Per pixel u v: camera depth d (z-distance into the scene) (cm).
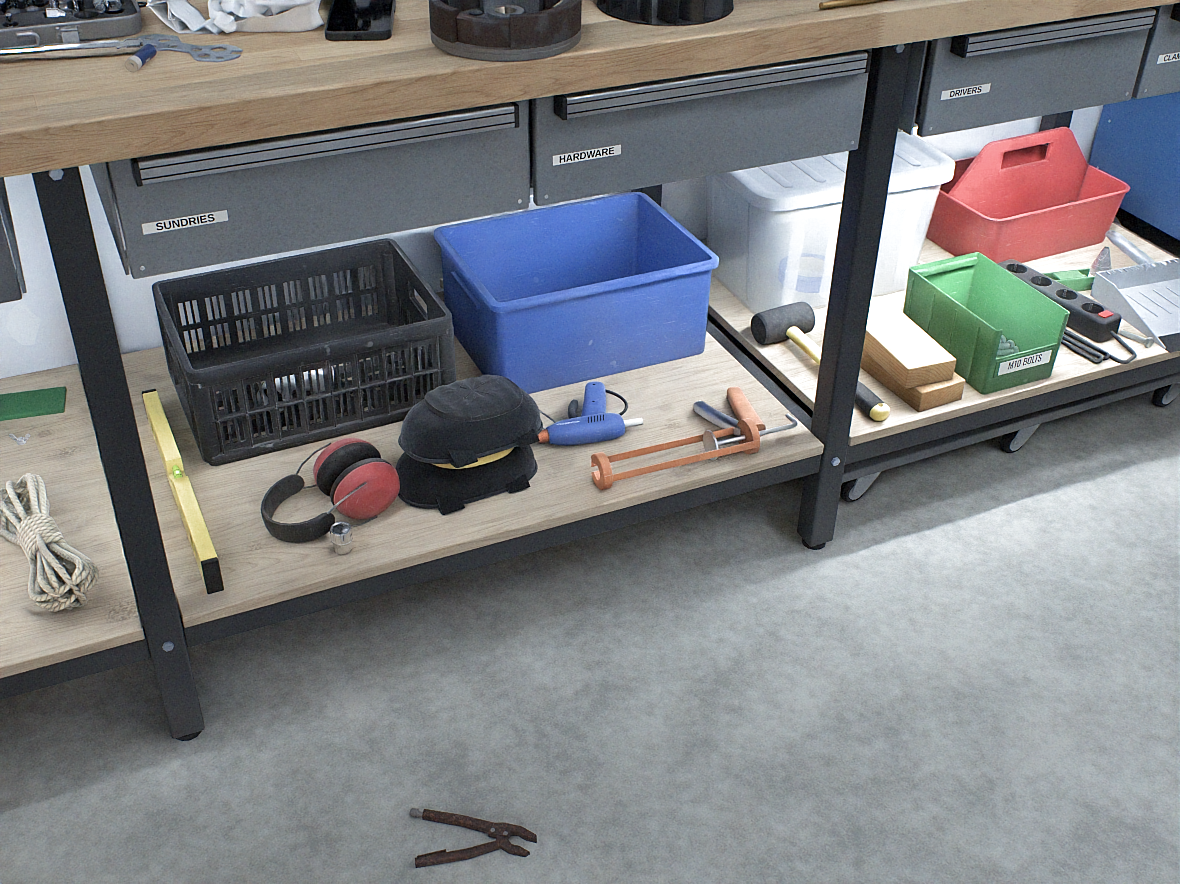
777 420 203.7
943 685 187.1
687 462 189.7
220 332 227.7
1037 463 232.4
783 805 169.1
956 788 171.7
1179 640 195.4
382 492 179.0
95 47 137.3
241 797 169.2
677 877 159.8
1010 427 226.6
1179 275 243.5
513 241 224.8
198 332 226.0
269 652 191.1
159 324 205.9
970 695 185.6
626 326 209.6
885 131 170.6
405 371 212.1
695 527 216.3
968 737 179.1
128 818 166.2
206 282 206.3
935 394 205.4
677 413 205.0
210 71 135.0
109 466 149.2
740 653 192.0
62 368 213.9
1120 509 221.7
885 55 164.1
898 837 165.1
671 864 161.4
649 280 205.2
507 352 202.5
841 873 160.6
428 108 137.3
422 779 172.0
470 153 145.5
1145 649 193.7
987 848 163.9
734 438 194.3
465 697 184.2
